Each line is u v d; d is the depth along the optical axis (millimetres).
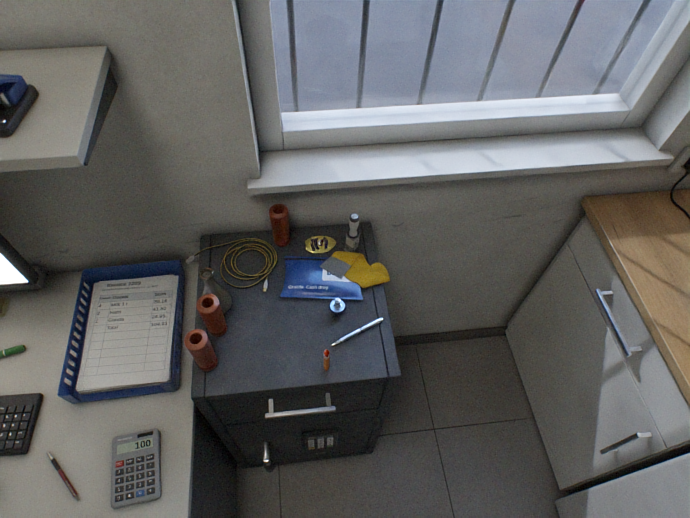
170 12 776
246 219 1228
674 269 1171
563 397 1537
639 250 1202
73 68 764
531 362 1735
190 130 975
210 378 1030
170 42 817
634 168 1239
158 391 1120
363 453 1649
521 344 1803
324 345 1080
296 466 1731
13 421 1066
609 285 1263
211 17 790
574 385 1468
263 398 1063
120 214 1158
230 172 1085
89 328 1191
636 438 1148
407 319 1828
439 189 1218
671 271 1167
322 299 1148
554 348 1568
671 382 1076
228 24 803
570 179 1246
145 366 1138
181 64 853
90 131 705
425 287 1635
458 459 1756
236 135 1000
